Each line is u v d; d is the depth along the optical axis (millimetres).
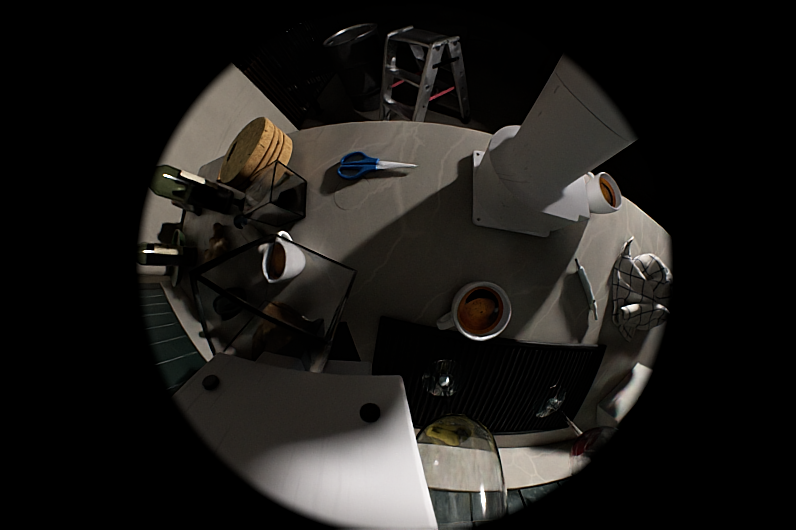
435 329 211
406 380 218
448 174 221
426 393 210
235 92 403
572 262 190
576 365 173
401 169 232
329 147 253
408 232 228
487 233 212
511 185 138
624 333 157
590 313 180
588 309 181
